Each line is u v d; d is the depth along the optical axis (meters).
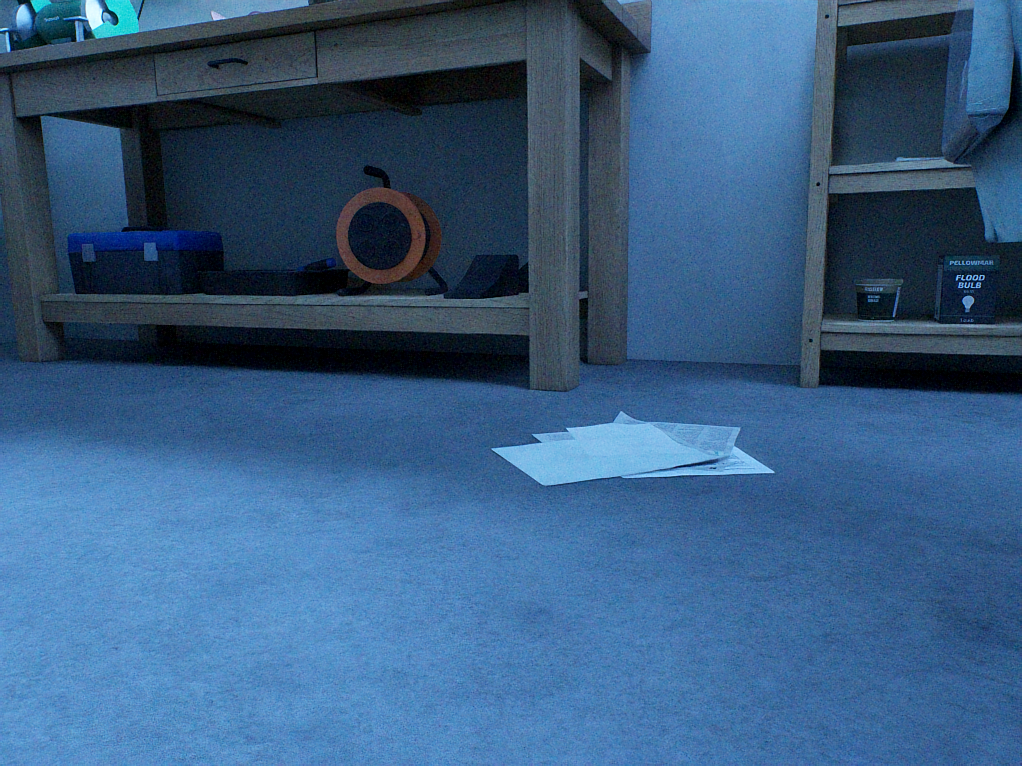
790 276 2.051
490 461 1.147
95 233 2.300
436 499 0.971
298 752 0.479
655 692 0.538
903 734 0.489
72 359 2.422
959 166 1.556
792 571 0.738
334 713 0.519
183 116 2.611
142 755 0.479
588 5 1.692
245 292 2.138
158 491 1.023
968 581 0.712
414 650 0.599
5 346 2.823
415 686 0.549
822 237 1.669
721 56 2.037
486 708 0.521
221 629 0.639
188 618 0.660
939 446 1.200
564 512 0.915
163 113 2.641
